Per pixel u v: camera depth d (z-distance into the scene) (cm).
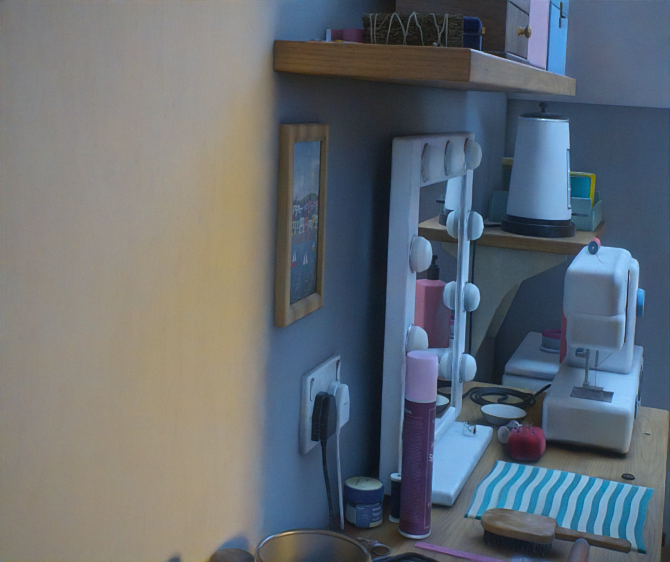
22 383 83.0
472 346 257.0
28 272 82.8
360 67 124.7
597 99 287.7
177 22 103.9
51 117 84.4
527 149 245.7
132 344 99.5
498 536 159.0
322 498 158.7
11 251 80.5
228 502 124.2
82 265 90.2
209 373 116.7
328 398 148.6
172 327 107.3
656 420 224.8
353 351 169.1
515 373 255.3
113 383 96.6
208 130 112.3
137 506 102.6
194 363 112.8
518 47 165.4
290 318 135.7
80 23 87.5
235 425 124.7
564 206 246.0
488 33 152.8
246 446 128.4
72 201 88.1
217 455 120.2
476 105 253.8
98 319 93.3
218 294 117.6
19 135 80.5
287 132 131.7
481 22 144.7
